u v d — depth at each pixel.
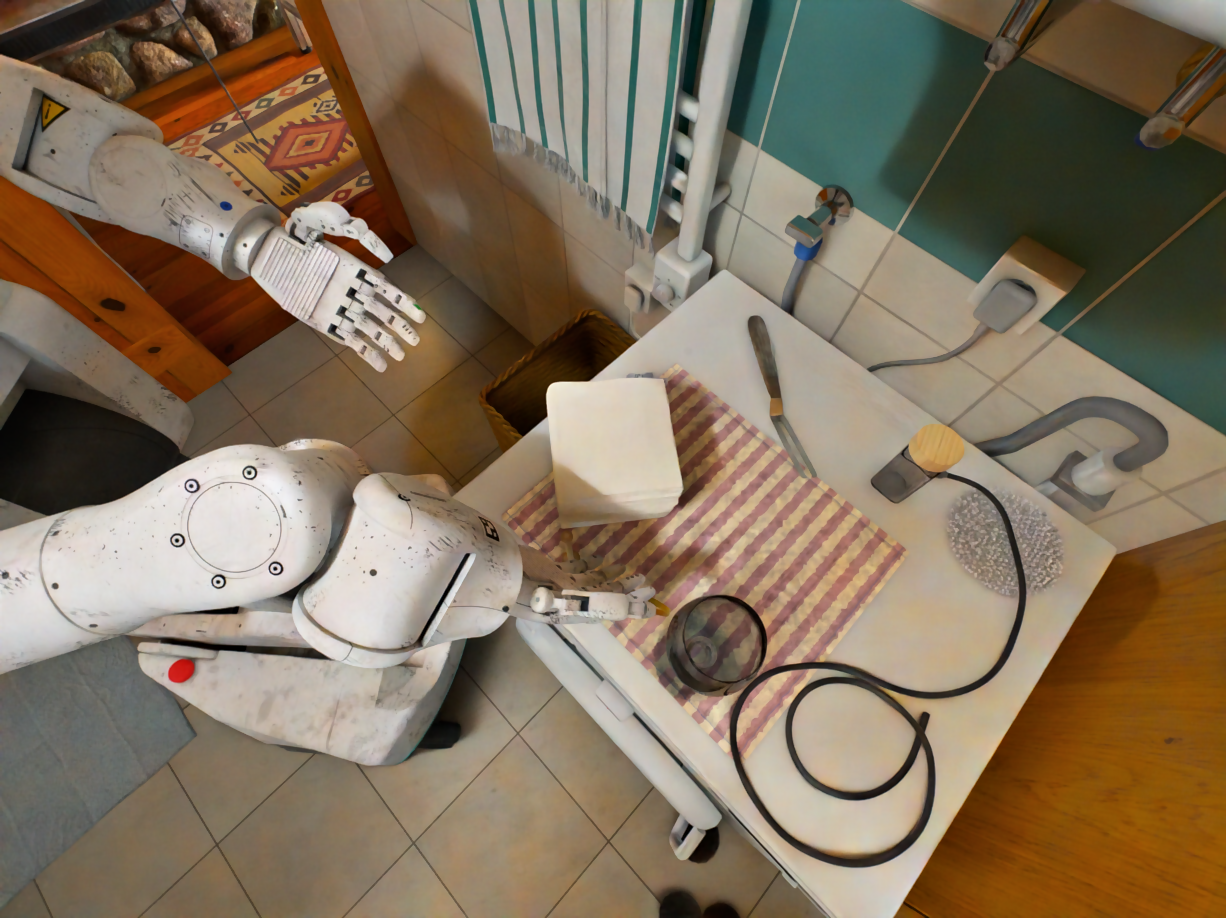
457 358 1.762
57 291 1.256
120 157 0.459
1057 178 0.503
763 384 0.737
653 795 1.268
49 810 1.238
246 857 1.211
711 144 0.661
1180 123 0.310
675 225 0.868
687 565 0.630
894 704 0.568
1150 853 0.392
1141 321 0.529
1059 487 0.656
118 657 1.373
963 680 0.586
